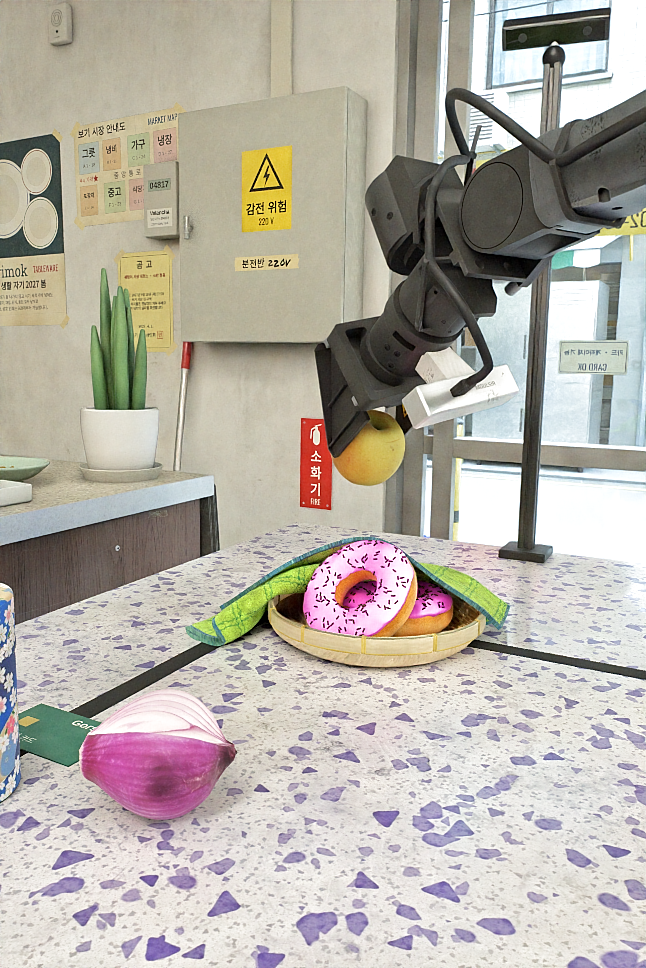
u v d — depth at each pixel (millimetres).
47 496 1023
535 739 535
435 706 584
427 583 753
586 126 444
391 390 625
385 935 349
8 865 394
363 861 401
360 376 620
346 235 1936
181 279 2161
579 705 590
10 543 923
